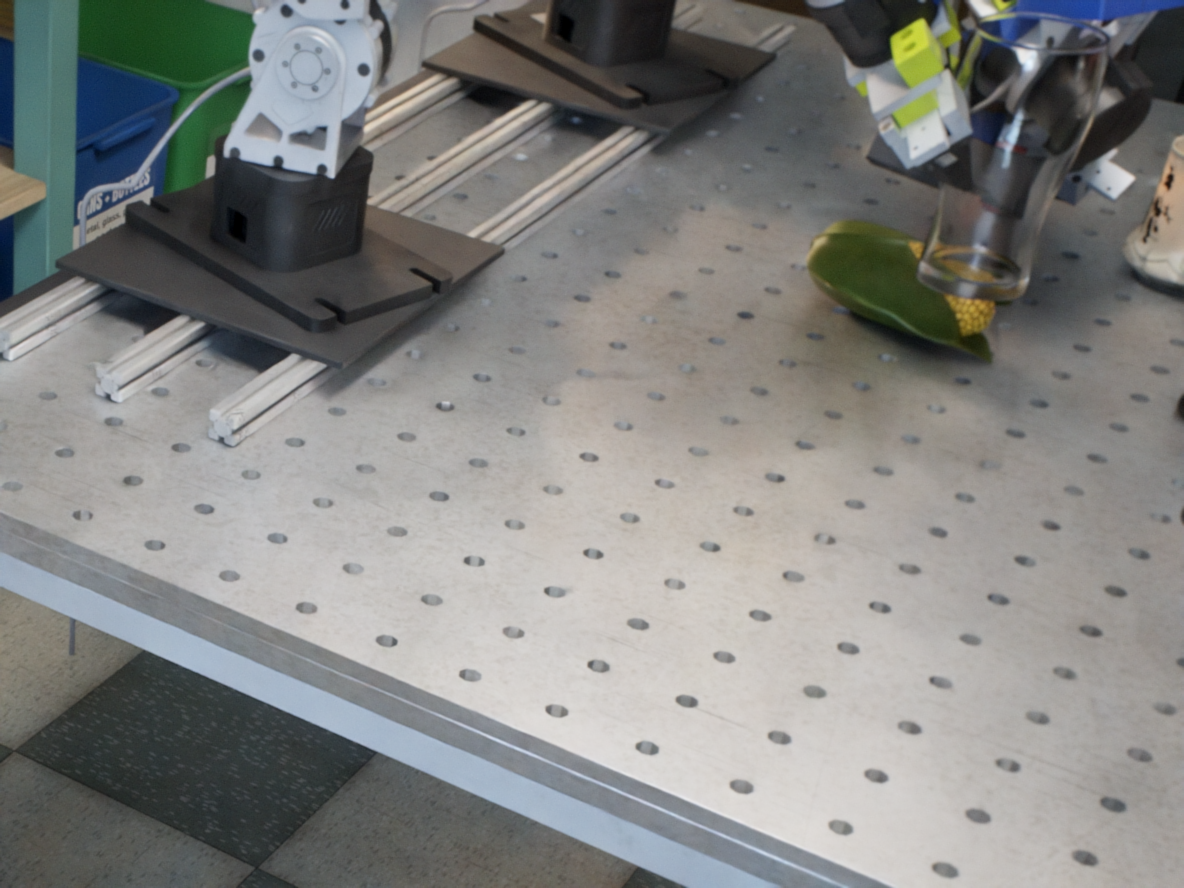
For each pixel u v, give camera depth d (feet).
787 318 4.937
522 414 4.481
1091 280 5.202
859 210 5.474
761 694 3.707
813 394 4.637
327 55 4.419
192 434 4.318
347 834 7.080
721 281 5.079
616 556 4.045
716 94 5.843
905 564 4.095
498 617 3.848
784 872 3.420
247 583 3.884
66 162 7.441
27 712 7.508
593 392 4.582
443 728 3.674
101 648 7.856
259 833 7.054
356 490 4.181
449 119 5.815
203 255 4.736
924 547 4.144
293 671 3.807
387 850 7.027
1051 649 3.882
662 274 5.091
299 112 4.519
